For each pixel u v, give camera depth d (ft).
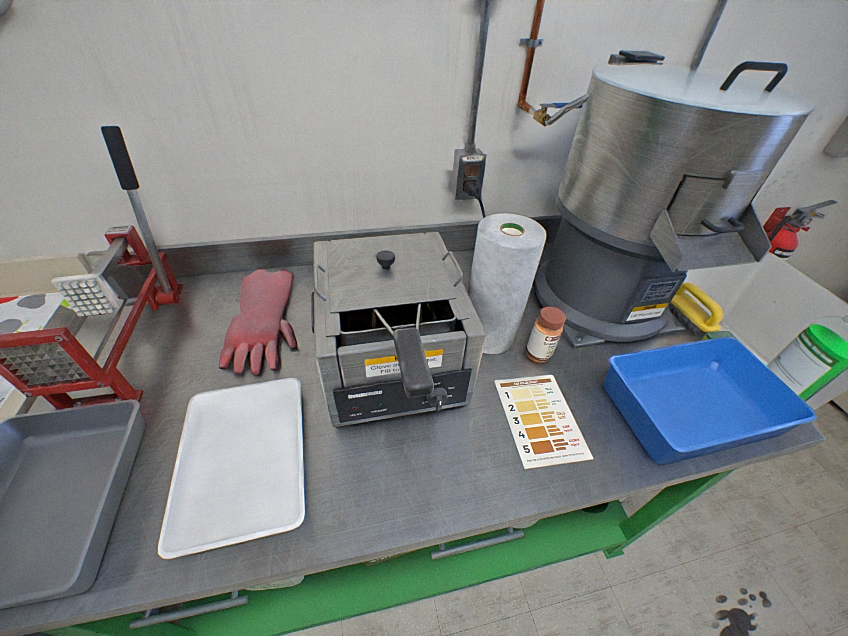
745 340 4.563
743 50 2.978
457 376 2.051
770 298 4.251
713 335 2.819
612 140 2.069
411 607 3.948
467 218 3.517
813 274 5.532
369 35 2.394
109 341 2.641
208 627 3.321
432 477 2.045
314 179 2.954
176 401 2.313
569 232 2.694
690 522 4.691
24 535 1.723
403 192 3.197
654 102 1.828
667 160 1.923
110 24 2.076
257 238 3.163
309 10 2.241
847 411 5.842
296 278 3.261
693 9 2.691
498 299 2.356
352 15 2.304
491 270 2.241
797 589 4.175
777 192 4.177
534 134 3.097
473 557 3.844
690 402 2.474
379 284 2.099
